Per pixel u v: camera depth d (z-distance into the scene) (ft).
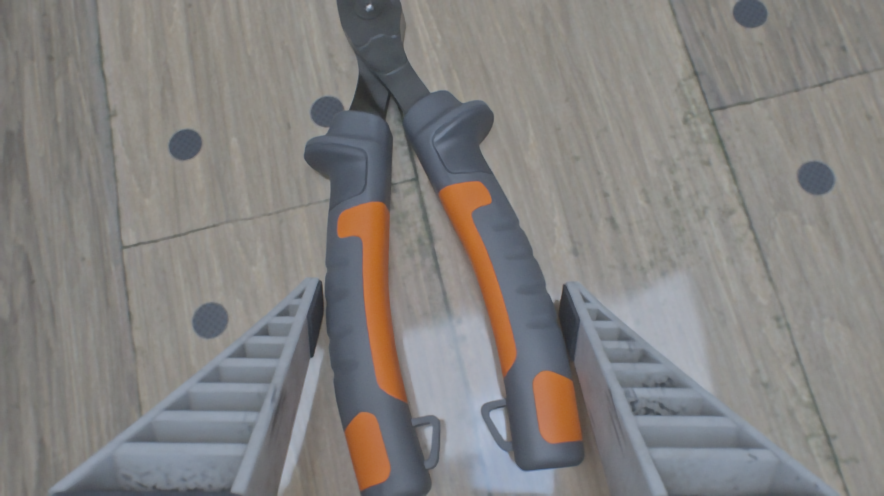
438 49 0.796
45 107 0.803
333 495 0.677
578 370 0.607
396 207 0.749
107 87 0.805
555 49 0.788
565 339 0.649
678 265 0.717
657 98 0.766
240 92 0.795
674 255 0.720
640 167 0.747
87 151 0.786
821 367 0.684
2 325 0.738
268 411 0.469
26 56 0.822
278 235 0.748
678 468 0.440
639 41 0.785
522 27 0.797
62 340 0.731
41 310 0.740
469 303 0.718
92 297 0.741
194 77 0.803
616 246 0.726
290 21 0.815
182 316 0.731
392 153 0.766
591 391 0.558
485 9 0.806
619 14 0.795
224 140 0.780
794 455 0.664
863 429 0.667
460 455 0.680
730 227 0.725
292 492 0.679
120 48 0.818
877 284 0.702
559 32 0.793
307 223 0.750
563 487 0.668
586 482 0.668
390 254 0.736
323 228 0.748
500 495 0.669
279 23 0.815
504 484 0.671
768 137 0.748
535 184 0.748
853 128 0.745
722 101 0.761
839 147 0.741
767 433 0.671
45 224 0.765
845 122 0.748
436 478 0.676
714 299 0.706
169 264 0.746
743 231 0.723
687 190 0.737
